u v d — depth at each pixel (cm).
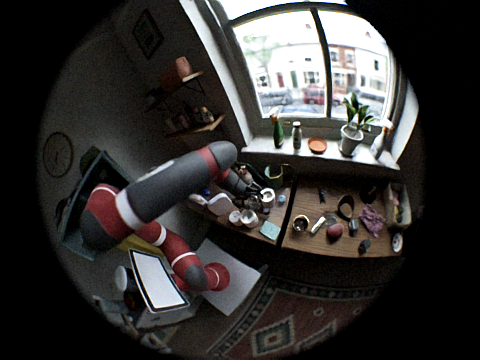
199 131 57.2
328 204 47.6
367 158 33.1
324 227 41.6
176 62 32.9
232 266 55.6
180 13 17.8
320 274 59.5
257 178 80.4
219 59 41.5
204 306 69.2
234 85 54.6
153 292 15.7
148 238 32.4
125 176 44.5
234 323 47.7
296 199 58.6
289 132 65.1
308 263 73.9
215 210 65.5
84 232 7.5
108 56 25.5
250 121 72.7
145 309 23.2
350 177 47.8
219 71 43.3
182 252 38.1
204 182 26.0
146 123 71.6
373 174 34.7
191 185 23.3
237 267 54.3
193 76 39.1
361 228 29.0
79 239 18.7
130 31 21.3
